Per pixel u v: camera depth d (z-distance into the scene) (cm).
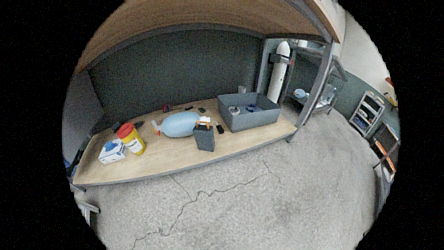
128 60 33.0
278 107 58.8
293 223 30.5
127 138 28.2
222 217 35.6
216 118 63.0
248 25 41.1
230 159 61.1
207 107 73.5
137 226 20.7
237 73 81.6
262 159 62.0
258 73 83.3
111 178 22.6
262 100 72.1
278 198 42.5
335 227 18.7
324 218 26.9
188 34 43.0
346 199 29.6
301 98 110.7
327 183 44.3
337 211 26.4
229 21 36.6
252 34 52.6
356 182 35.8
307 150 68.3
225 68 74.3
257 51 70.6
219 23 39.9
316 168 54.9
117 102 46.0
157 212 31.2
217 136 51.1
